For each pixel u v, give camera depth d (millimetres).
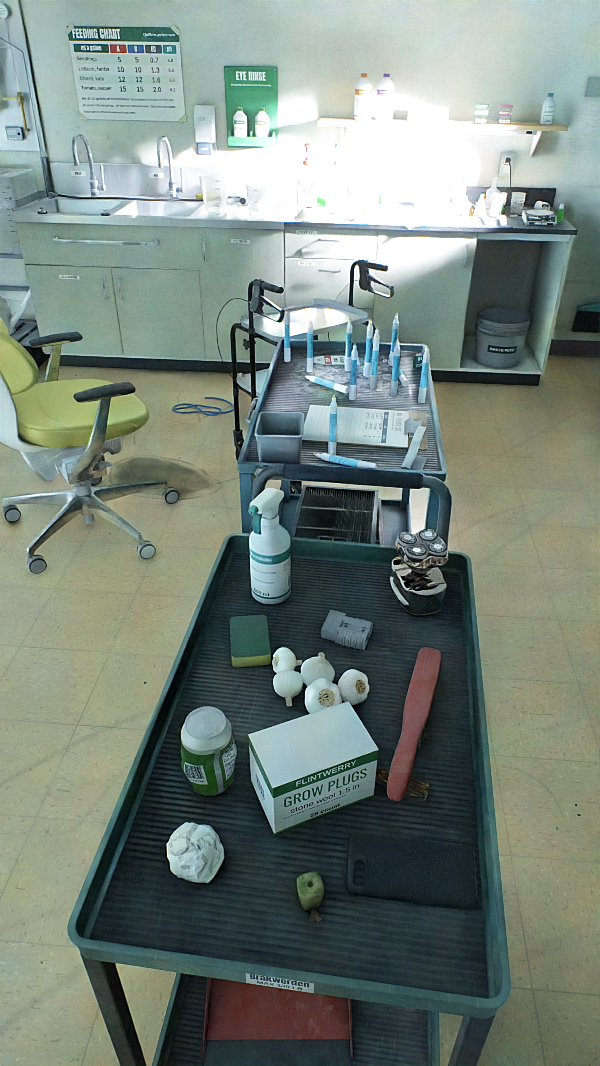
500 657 2336
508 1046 1424
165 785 985
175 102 4018
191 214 4168
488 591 2620
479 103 3911
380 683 1148
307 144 3734
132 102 4036
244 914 840
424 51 3797
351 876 869
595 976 1533
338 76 3892
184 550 2810
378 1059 1247
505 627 2457
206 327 4099
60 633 2406
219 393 4085
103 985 845
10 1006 1472
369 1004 1319
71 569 2700
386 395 2073
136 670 2268
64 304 4089
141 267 3934
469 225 3693
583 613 2524
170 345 4178
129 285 3996
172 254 3880
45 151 4223
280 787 873
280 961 797
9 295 4741
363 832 929
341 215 3873
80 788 1906
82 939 777
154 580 2650
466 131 3798
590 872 1728
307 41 3813
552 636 2422
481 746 1008
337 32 3780
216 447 3535
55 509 3047
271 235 3783
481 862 899
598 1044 1428
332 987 757
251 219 3755
